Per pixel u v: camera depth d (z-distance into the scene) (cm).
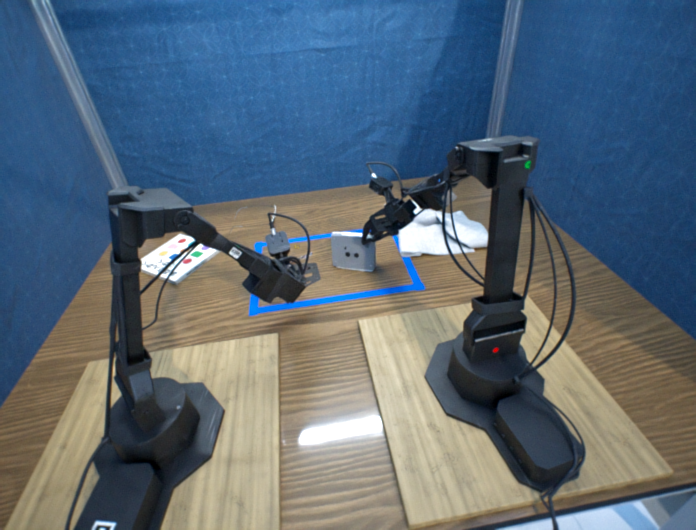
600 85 93.9
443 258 107.3
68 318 96.3
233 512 56.1
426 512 54.6
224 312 94.5
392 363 76.5
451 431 64.2
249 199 146.0
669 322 83.1
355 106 132.7
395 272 103.4
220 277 106.4
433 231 115.7
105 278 109.4
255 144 134.8
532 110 121.8
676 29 74.0
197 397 71.7
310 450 64.8
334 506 57.6
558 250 107.0
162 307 97.5
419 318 86.3
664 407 67.3
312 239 119.7
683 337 79.6
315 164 142.4
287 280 70.6
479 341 62.4
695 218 75.3
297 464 63.0
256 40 116.9
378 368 75.7
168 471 60.7
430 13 120.0
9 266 82.7
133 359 54.9
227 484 59.4
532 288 94.8
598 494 56.8
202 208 142.2
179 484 59.8
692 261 77.1
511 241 56.0
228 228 128.7
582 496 56.7
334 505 57.7
